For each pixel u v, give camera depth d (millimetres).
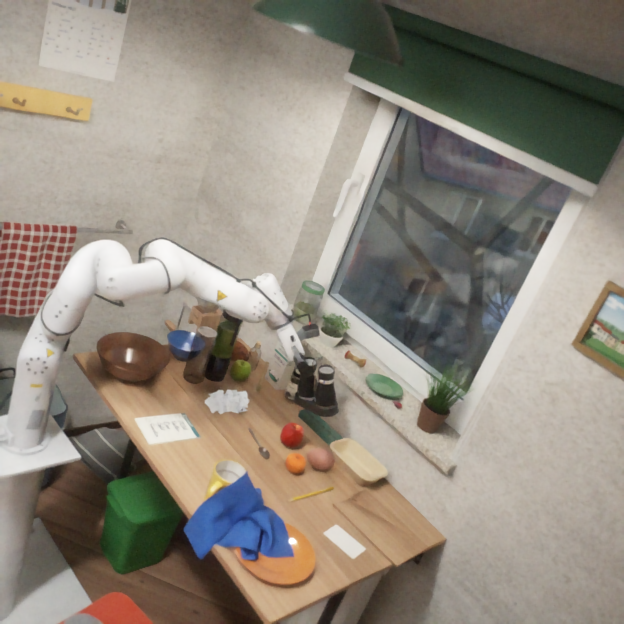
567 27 1460
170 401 1929
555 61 1538
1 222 2094
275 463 1838
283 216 2222
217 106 2421
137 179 2373
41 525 2331
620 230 1450
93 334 2606
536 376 1602
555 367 1567
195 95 2343
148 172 2386
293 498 1724
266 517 1574
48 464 1719
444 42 1694
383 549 1667
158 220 2519
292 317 1814
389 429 1933
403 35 1819
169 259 1541
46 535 2301
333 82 2037
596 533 1513
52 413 2499
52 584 2143
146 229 2506
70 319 1590
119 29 2057
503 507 1679
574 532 1550
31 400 1663
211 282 1659
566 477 1559
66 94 2050
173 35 2180
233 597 2353
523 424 1631
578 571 1547
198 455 1761
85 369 1932
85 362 1962
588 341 1502
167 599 2255
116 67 2111
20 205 2156
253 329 2358
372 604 2007
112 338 2002
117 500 2202
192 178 2516
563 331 1550
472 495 1743
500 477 1682
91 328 2585
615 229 1457
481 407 1713
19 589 2089
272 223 2263
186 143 2421
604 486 1496
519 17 1548
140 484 2300
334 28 1190
